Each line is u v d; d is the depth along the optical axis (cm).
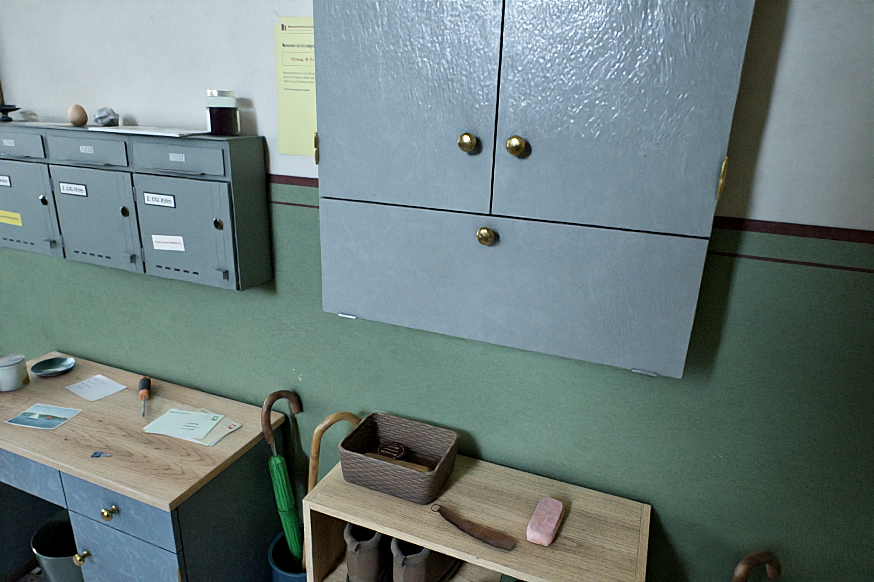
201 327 162.9
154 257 143.4
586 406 124.4
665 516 124.8
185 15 134.8
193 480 130.1
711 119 81.3
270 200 140.7
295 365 153.4
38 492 144.5
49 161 149.6
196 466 135.0
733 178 101.1
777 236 100.9
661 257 89.4
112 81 149.3
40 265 182.9
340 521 136.9
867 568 111.5
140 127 142.3
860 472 106.9
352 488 126.3
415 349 137.1
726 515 119.4
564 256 95.2
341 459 126.0
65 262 177.7
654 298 91.6
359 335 142.3
